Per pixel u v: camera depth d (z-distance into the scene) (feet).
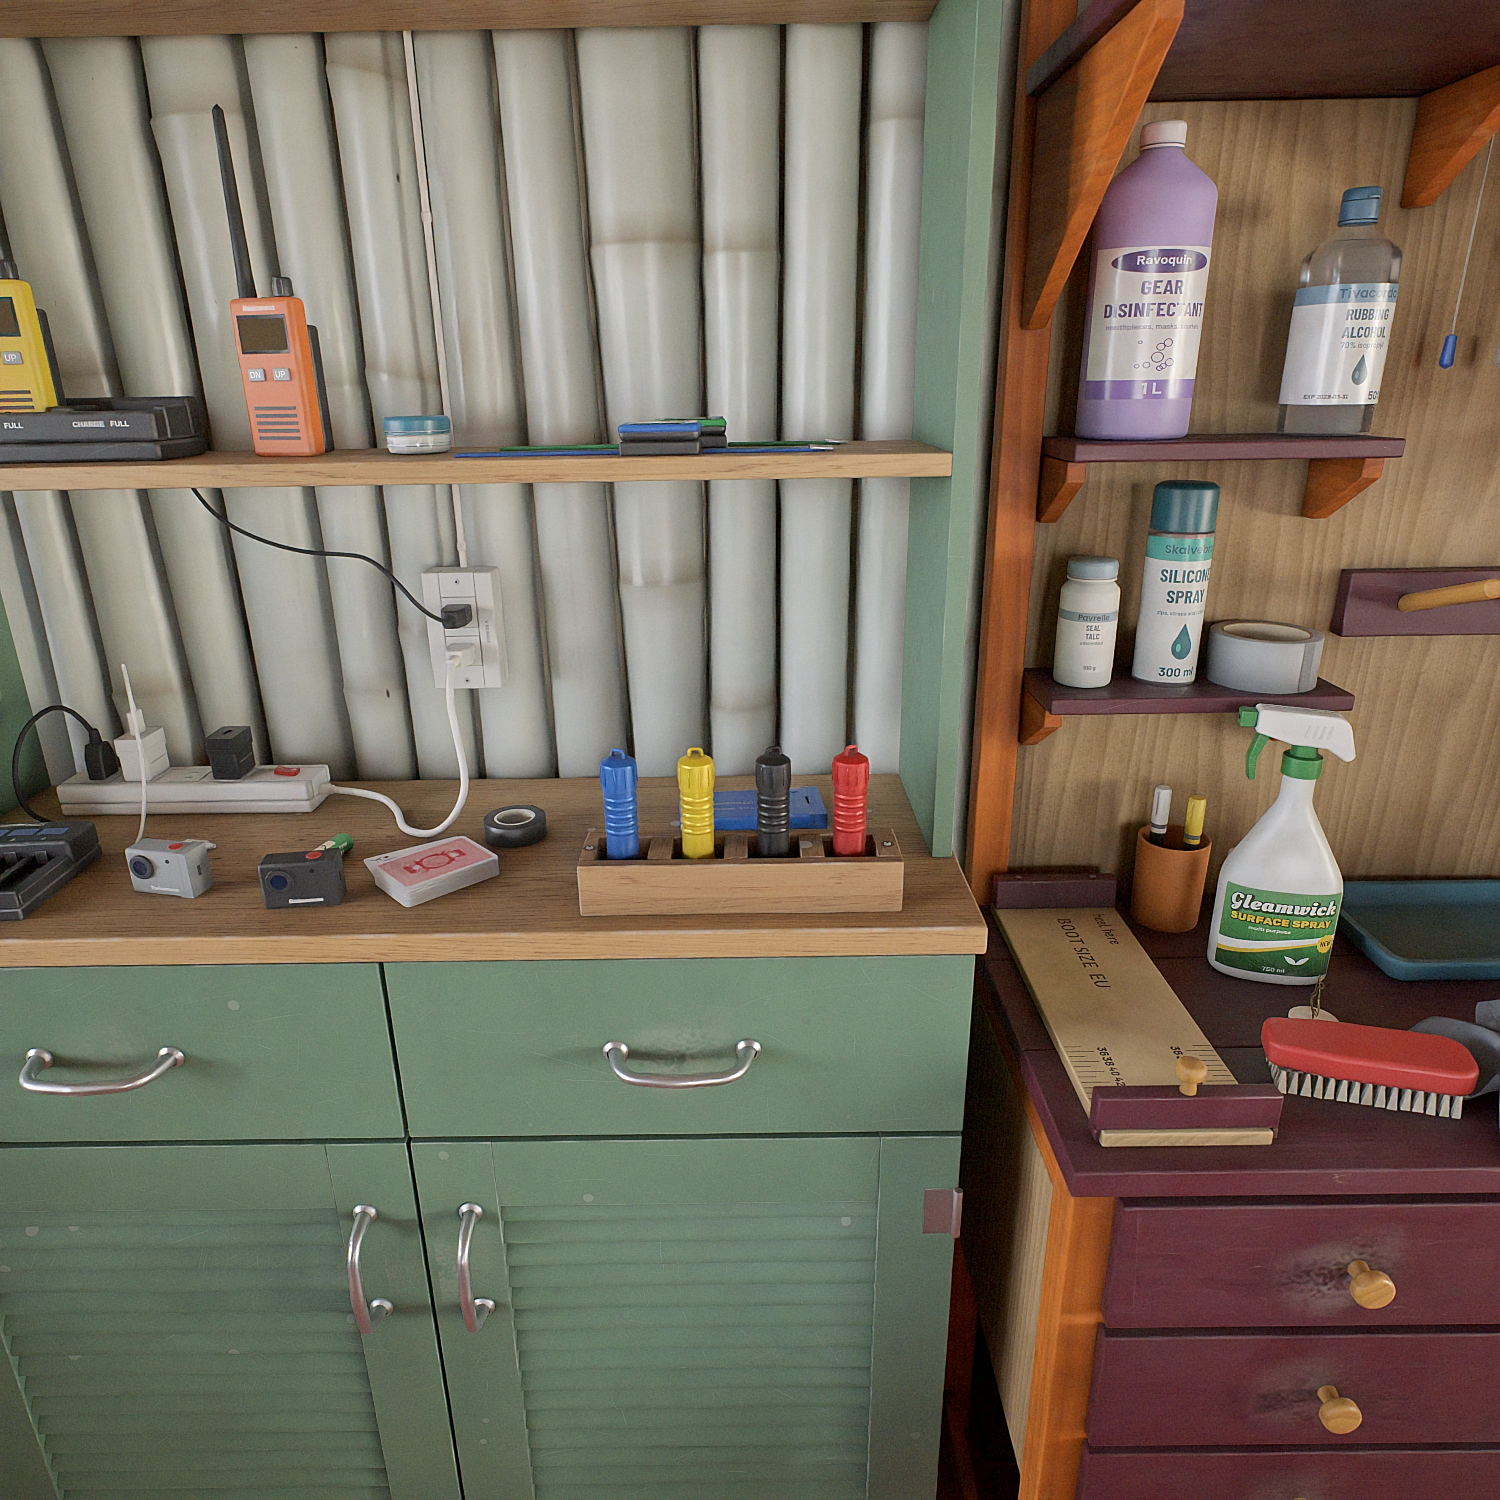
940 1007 2.732
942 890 2.815
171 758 3.707
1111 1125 2.553
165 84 2.991
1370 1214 2.530
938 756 2.899
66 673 3.601
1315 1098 2.722
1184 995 3.180
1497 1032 2.819
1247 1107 2.535
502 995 2.720
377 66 2.975
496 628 3.397
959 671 2.815
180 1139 2.881
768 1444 3.304
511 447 2.973
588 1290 3.105
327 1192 2.945
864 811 2.697
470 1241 2.889
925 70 2.976
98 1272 3.086
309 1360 3.194
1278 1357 2.692
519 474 2.637
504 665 3.505
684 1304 3.101
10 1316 3.145
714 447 2.924
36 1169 2.917
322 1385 3.220
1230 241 3.045
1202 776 3.625
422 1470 3.331
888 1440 3.284
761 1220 3.016
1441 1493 2.867
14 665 3.475
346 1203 2.957
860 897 2.689
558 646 3.584
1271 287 3.087
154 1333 3.142
